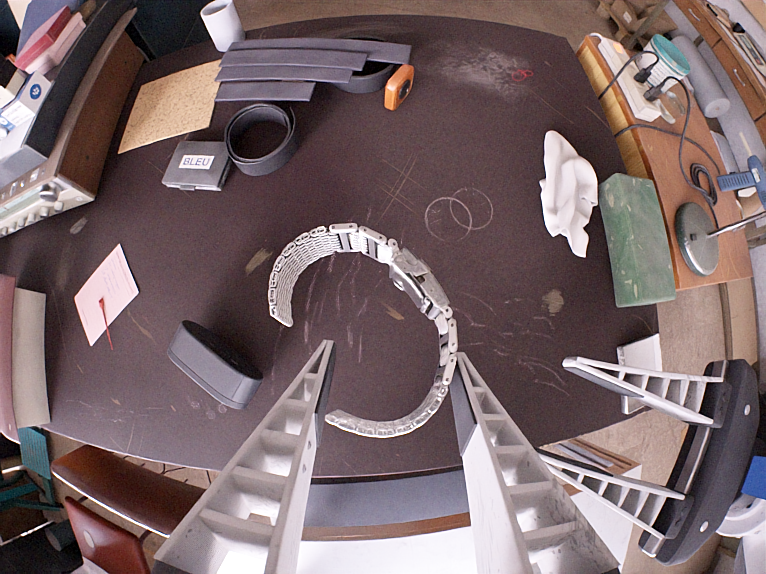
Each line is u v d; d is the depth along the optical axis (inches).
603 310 16.45
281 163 16.61
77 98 11.44
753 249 47.78
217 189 16.24
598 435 43.88
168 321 15.19
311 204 16.61
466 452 3.66
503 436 3.53
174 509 14.18
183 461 13.91
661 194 17.31
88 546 19.97
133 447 13.72
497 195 17.21
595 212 17.46
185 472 39.80
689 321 48.16
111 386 14.25
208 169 15.93
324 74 15.95
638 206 15.09
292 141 16.14
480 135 17.84
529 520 2.76
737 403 3.52
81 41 9.99
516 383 15.57
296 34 18.88
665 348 46.93
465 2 59.05
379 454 14.70
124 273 15.37
